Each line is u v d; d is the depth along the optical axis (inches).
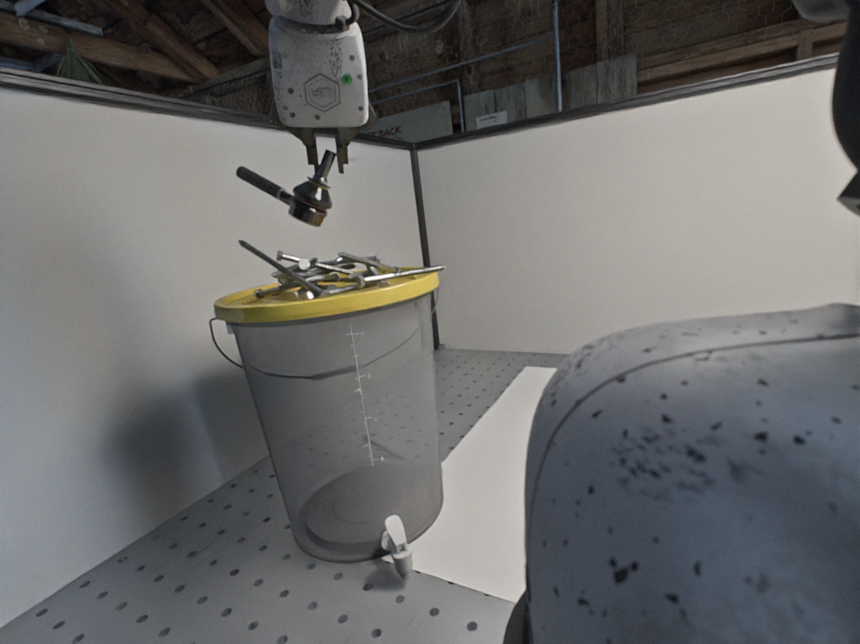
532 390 44.77
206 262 32.46
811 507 2.29
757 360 2.93
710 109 41.94
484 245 56.01
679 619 2.33
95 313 26.29
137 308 28.34
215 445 33.20
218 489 33.23
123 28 101.36
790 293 42.62
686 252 45.83
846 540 2.21
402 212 55.47
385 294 20.91
